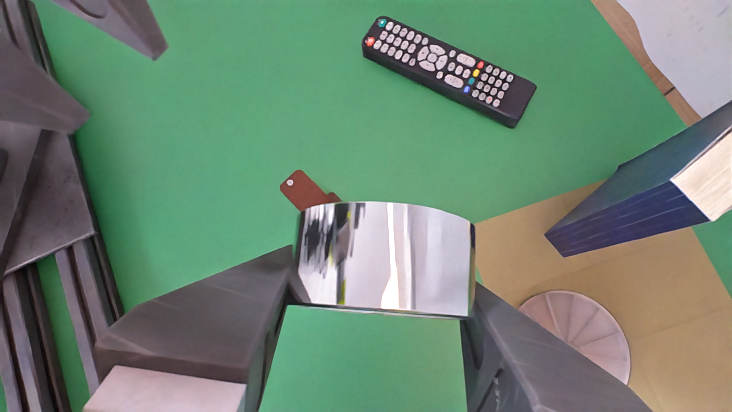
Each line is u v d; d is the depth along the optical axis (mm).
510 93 394
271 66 440
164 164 417
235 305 83
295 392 354
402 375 353
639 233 253
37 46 449
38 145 382
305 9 457
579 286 364
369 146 410
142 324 70
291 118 423
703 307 354
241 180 408
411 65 408
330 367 358
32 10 466
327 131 417
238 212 399
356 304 80
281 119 423
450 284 86
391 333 362
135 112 435
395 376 353
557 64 422
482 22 440
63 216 369
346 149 410
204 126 426
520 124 407
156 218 402
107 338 66
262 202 401
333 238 87
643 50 561
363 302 80
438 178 397
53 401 351
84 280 359
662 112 402
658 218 230
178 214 402
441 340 359
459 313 86
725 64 353
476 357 103
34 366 344
